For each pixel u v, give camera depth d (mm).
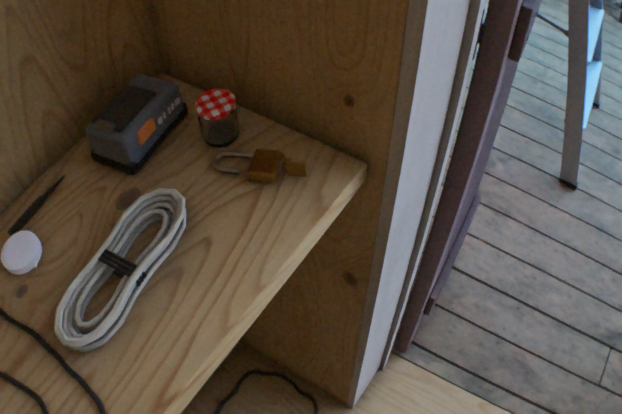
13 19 420
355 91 508
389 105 496
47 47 480
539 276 1535
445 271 1205
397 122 506
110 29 553
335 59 492
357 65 482
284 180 548
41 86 498
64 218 510
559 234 1639
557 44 2411
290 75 544
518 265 1562
